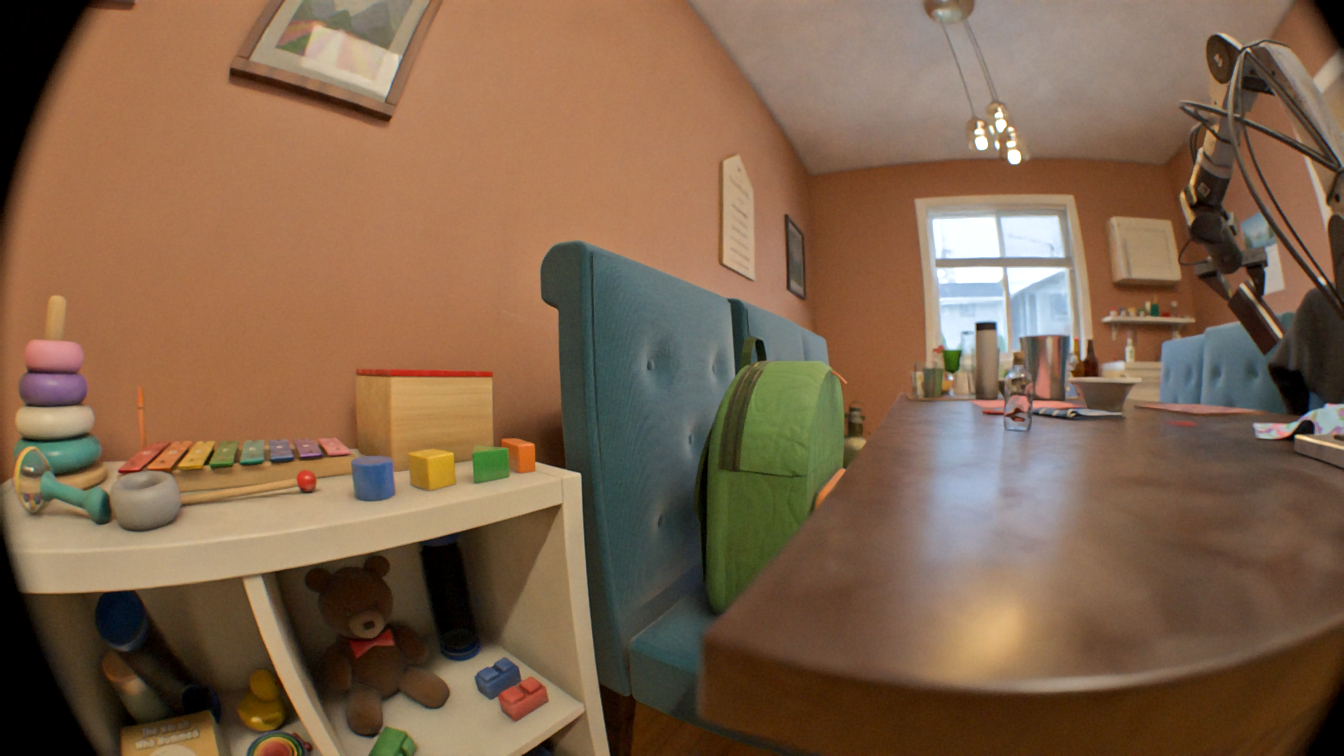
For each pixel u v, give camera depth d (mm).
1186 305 1402
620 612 461
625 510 484
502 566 486
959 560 114
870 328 2642
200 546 106
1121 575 73
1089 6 678
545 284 510
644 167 1064
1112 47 809
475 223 630
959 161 2273
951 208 2332
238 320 291
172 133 141
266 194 302
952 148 2148
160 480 106
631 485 495
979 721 51
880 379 2603
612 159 945
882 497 197
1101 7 644
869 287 2645
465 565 548
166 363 196
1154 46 636
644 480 514
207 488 170
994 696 51
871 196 2620
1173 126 1011
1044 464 228
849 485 225
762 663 78
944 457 287
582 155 851
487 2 541
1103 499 138
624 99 966
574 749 433
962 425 480
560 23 725
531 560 449
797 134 2286
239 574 128
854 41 1391
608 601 453
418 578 499
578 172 846
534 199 744
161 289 181
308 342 388
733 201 1554
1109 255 1724
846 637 81
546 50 707
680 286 664
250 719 141
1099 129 1409
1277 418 188
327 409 414
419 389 394
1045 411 540
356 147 411
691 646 429
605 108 904
